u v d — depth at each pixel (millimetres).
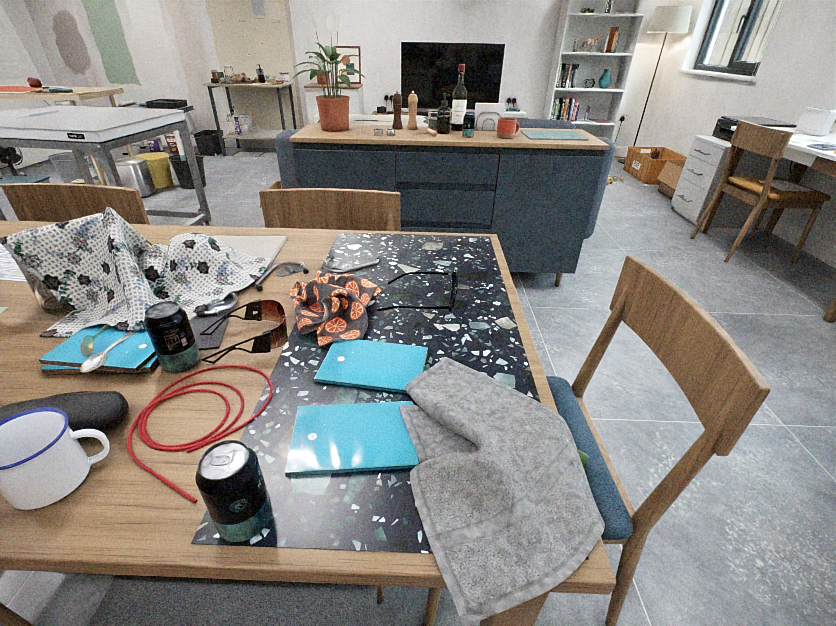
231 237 1099
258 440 555
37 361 681
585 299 2348
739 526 1253
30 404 548
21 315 791
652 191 4096
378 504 481
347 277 871
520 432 569
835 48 2794
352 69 2009
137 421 575
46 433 509
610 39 4551
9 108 4260
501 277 950
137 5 4636
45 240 738
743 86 3599
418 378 642
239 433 565
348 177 2088
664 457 1458
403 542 445
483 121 2199
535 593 407
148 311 627
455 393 616
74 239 752
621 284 961
